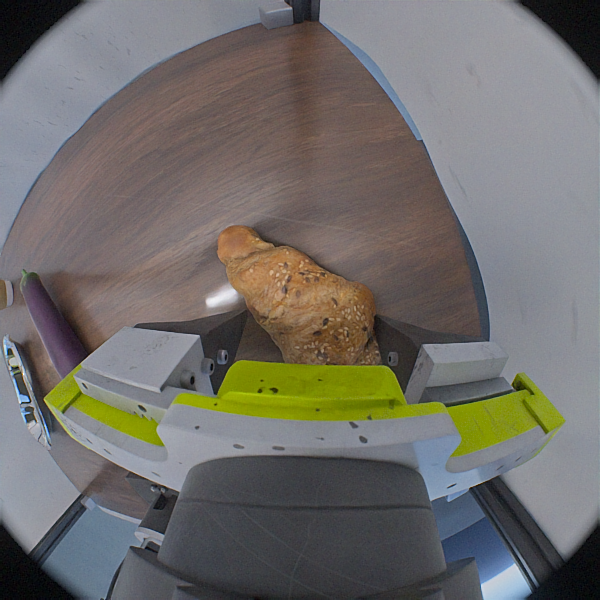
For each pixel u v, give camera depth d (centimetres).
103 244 15.2
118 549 56.8
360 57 32.0
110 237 15.1
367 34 9.7
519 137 5.4
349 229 14.8
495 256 12.3
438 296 15.2
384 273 15.1
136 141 13.8
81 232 15.1
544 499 5.7
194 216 14.8
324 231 14.8
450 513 133.3
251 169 14.3
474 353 6.3
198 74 12.7
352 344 11.2
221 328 9.4
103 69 8.2
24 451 15.1
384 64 11.4
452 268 14.9
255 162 14.2
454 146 10.5
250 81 13.0
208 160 14.2
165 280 15.5
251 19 11.0
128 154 14.0
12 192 11.0
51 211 14.7
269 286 11.7
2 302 13.8
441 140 11.5
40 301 13.0
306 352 11.4
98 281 15.7
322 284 11.4
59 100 7.2
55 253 15.4
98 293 15.8
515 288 11.2
